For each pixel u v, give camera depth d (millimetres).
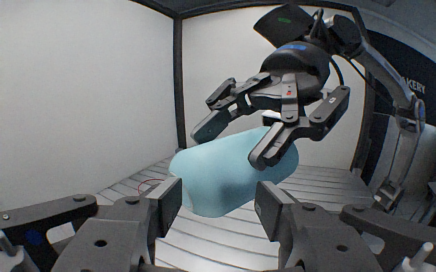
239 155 113
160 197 58
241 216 457
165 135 923
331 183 603
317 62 130
